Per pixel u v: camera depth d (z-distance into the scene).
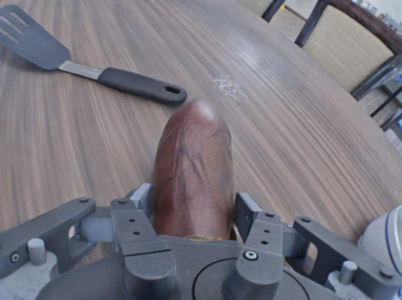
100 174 0.172
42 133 0.178
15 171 0.150
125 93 0.233
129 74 0.228
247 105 0.271
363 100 2.166
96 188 0.164
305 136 0.267
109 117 0.208
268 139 0.245
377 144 0.316
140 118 0.217
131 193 0.122
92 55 0.260
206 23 0.400
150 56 0.285
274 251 0.056
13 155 0.157
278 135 0.253
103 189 0.166
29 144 0.168
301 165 0.235
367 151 0.293
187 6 0.441
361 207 0.222
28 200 0.141
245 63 0.336
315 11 0.657
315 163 0.243
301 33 0.727
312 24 0.680
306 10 3.413
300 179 0.222
